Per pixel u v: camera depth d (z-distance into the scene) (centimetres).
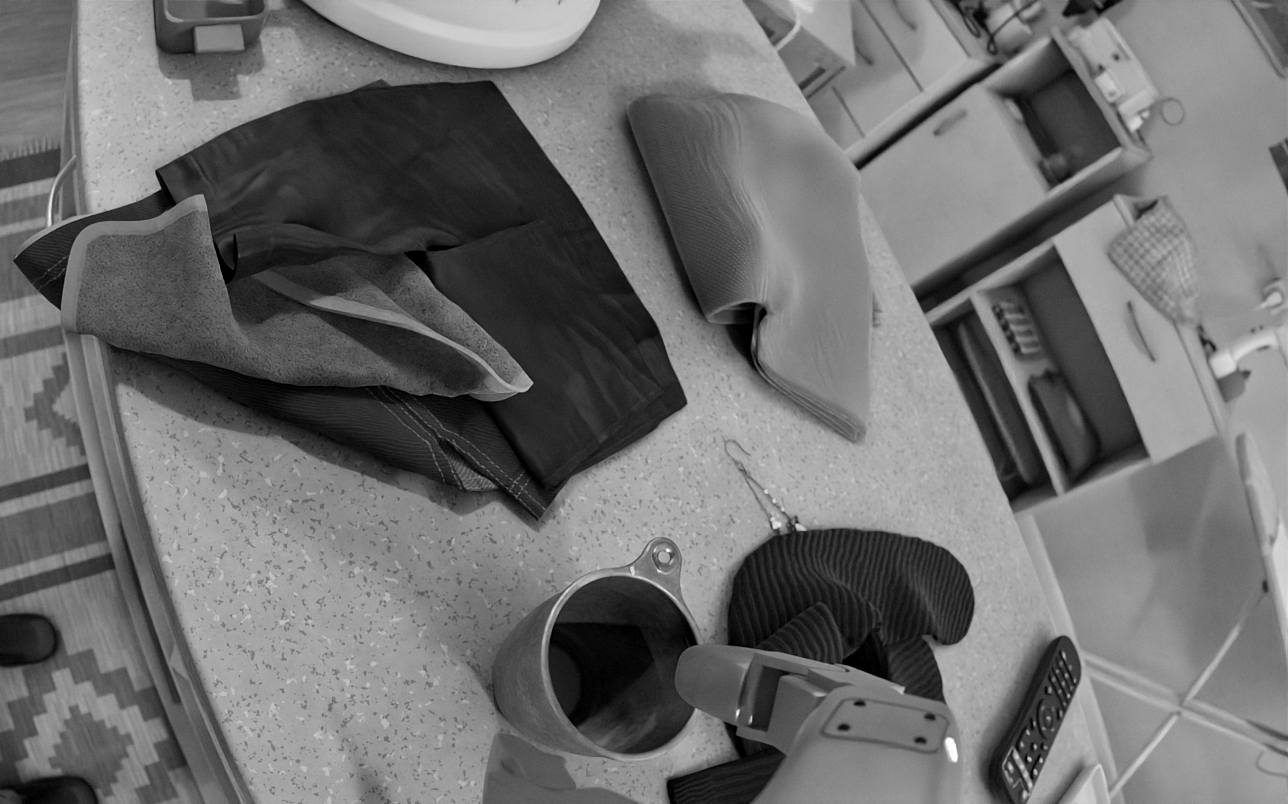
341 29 43.2
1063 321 212.5
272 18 40.5
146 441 29.3
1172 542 197.1
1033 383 197.3
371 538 33.7
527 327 41.7
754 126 53.9
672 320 49.1
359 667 31.2
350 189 37.7
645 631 34.9
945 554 55.6
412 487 35.7
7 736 79.8
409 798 30.0
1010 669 56.5
